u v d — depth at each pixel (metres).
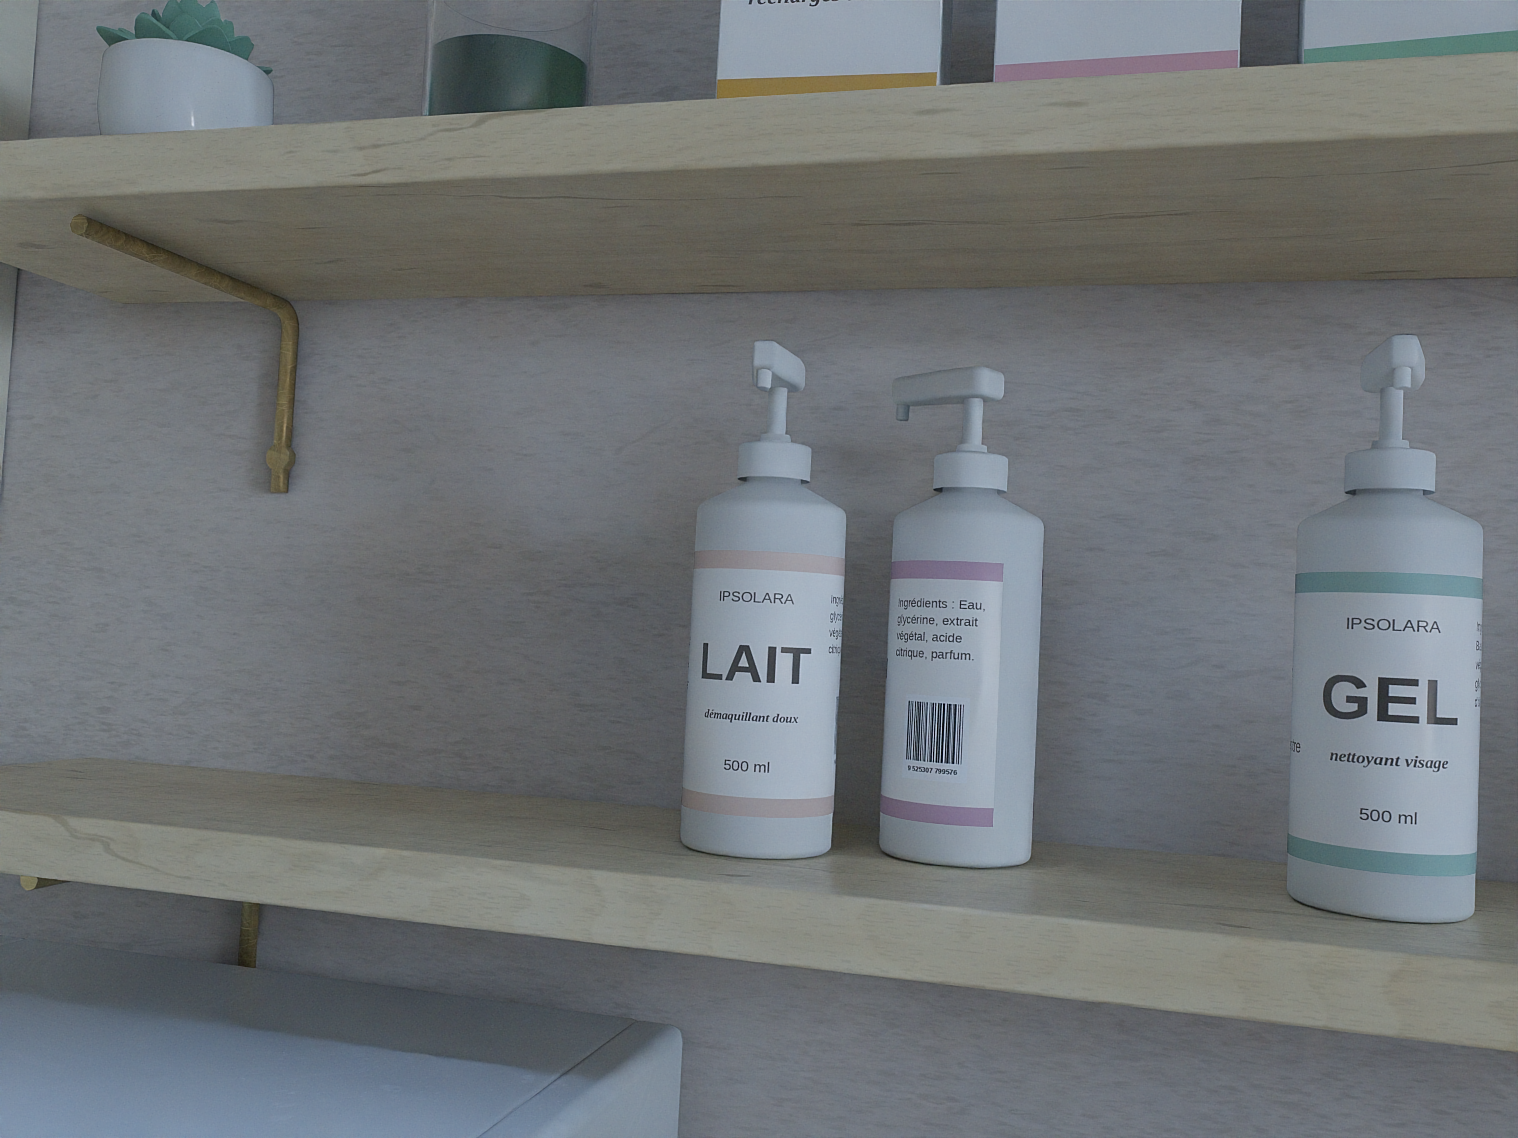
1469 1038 0.442
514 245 0.655
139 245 0.666
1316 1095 0.628
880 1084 0.682
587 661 0.738
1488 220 0.547
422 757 0.760
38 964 0.725
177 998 0.675
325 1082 0.566
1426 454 0.525
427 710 0.761
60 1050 0.589
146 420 0.824
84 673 0.824
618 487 0.739
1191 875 0.584
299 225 0.640
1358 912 0.505
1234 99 0.480
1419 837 0.499
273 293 0.781
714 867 0.544
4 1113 0.514
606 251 0.658
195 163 0.595
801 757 0.572
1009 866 0.578
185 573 0.809
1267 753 0.643
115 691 0.817
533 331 0.758
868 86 0.576
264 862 0.565
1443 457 0.631
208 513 0.808
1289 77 0.475
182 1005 0.664
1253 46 0.665
